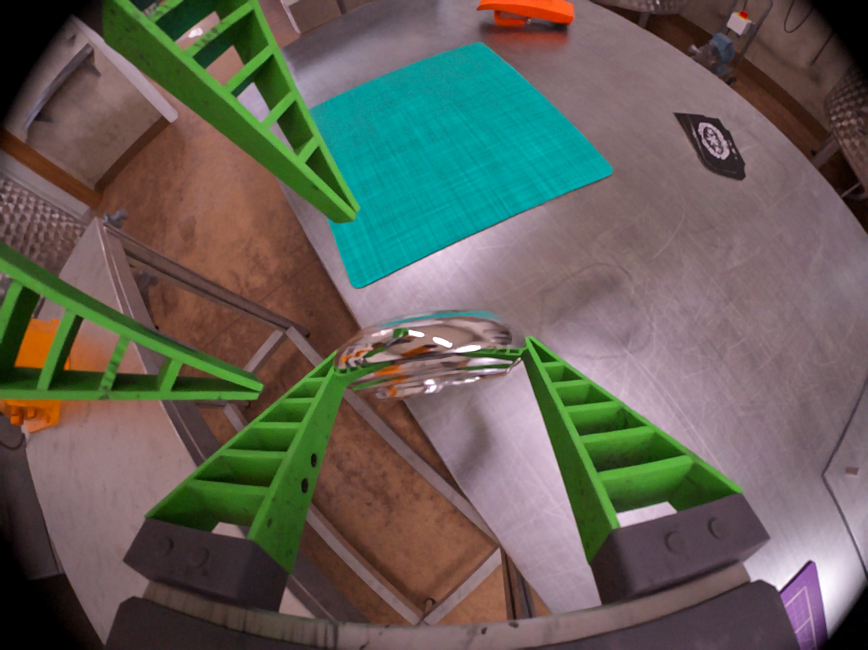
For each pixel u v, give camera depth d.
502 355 0.086
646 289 0.249
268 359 1.035
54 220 0.710
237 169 1.475
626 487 0.062
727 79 1.288
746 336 0.226
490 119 0.316
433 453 0.991
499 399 0.242
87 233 0.371
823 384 0.200
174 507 0.058
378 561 0.916
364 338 0.084
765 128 0.280
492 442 0.234
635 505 0.067
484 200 0.288
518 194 0.285
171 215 1.475
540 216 0.279
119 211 1.008
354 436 1.035
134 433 0.257
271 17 2.118
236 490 0.061
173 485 0.237
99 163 1.596
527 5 0.337
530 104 0.316
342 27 0.429
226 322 1.221
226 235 1.352
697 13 1.261
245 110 0.052
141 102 1.519
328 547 0.943
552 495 0.218
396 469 0.991
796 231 0.241
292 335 1.009
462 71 0.346
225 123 0.056
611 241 0.264
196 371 1.182
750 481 0.194
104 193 1.755
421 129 0.323
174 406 0.279
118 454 0.254
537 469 0.225
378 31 0.406
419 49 0.375
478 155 0.303
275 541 0.058
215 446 0.288
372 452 1.014
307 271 1.228
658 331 0.239
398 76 0.357
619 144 0.291
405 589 0.881
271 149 0.061
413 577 0.890
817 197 0.247
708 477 0.056
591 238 0.267
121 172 1.777
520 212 0.281
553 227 0.274
